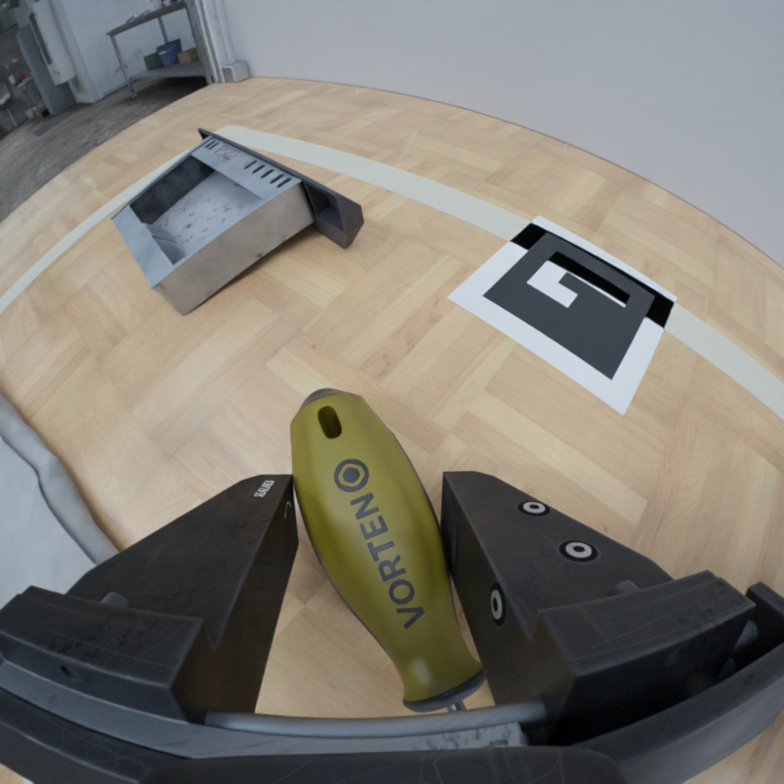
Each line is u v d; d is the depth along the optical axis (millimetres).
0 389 167
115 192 268
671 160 216
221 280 182
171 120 353
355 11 267
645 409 147
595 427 144
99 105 3199
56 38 2421
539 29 200
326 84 359
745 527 117
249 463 143
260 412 153
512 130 277
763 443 134
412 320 173
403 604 89
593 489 132
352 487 100
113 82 3432
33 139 3194
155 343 175
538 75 234
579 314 173
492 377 157
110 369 168
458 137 268
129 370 167
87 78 3088
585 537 75
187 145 299
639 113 206
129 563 62
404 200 221
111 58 3146
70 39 2482
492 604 64
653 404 148
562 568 65
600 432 143
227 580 62
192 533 77
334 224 185
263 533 79
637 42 163
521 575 64
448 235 203
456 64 268
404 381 158
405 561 93
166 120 357
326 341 169
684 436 140
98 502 134
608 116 225
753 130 150
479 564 76
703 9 112
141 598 53
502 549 73
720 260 197
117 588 54
